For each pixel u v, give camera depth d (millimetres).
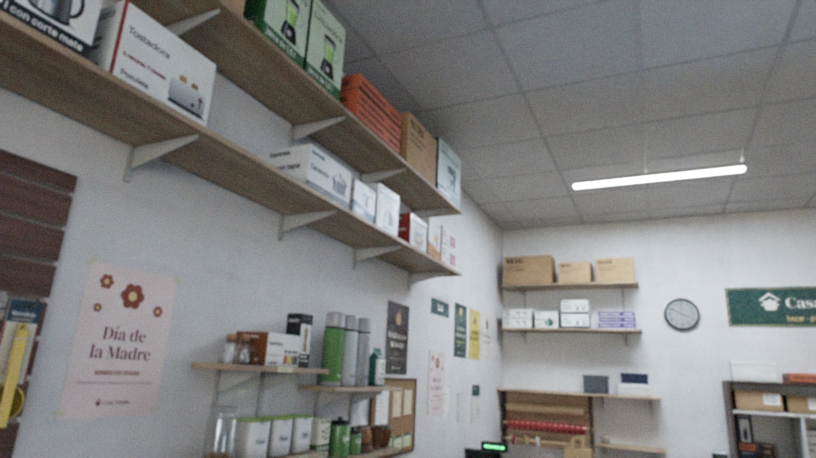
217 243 1867
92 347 1424
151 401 1577
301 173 1906
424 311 3509
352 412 2599
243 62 1852
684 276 4705
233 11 1597
